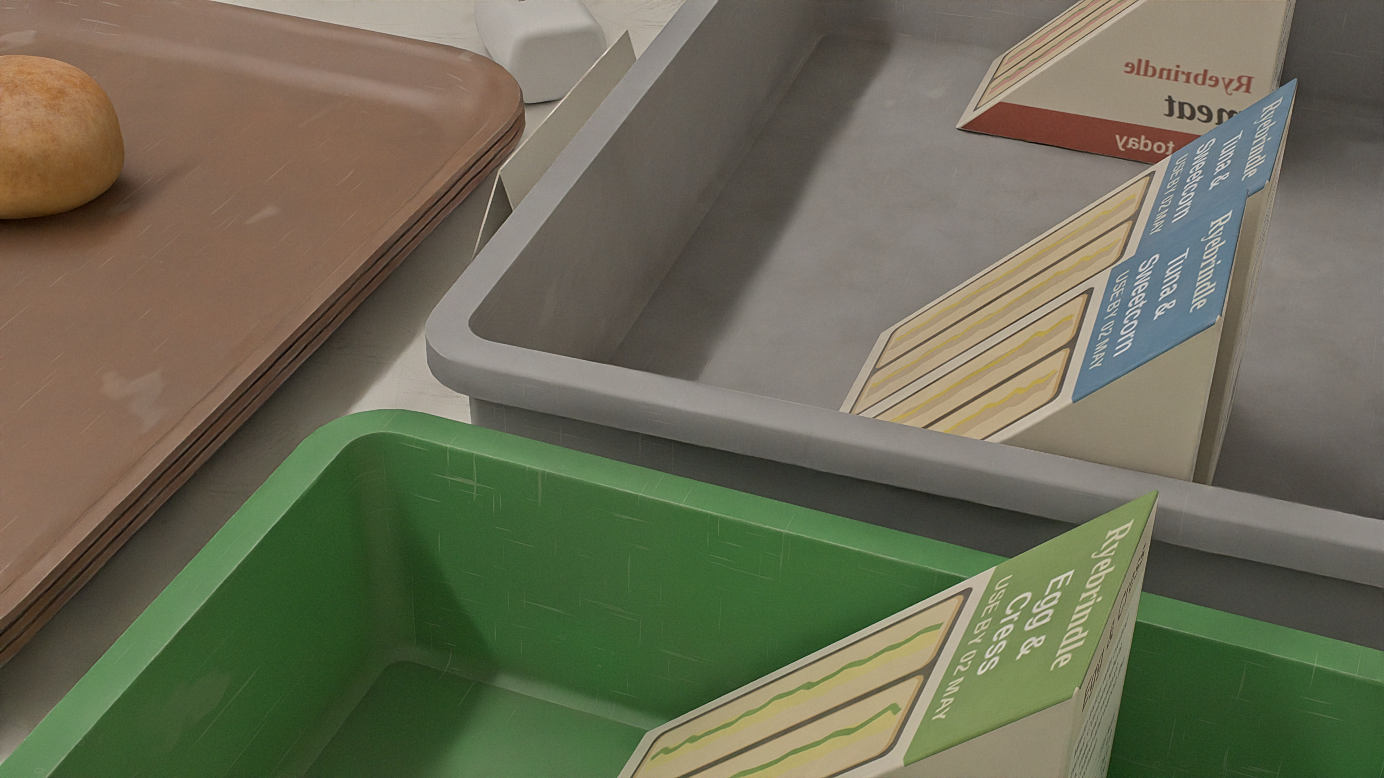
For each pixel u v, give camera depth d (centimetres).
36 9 85.7
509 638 53.9
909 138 80.5
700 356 67.6
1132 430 50.7
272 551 48.6
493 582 53.1
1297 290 71.7
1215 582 51.9
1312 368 67.6
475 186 73.9
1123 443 51.0
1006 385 54.8
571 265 63.3
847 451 52.0
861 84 84.4
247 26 82.8
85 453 60.9
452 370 54.8
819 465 52.5
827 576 48.9
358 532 52.7
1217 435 58.6
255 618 48.5
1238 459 63.4
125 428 62.0
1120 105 78.2
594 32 82.2
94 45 84.0
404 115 79.4
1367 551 48.7
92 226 71.9
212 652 46.9
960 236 74.3
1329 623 51.5
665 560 50.5
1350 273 72.7
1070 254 60.8
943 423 56.0
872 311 70.0
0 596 53.3
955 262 72.8
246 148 76.9
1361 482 62.5
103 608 57.3
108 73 81.9
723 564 49.9
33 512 58.6
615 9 91.0
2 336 66.1
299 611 50.5
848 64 85.9
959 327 62.9
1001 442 52.2
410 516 53.0
